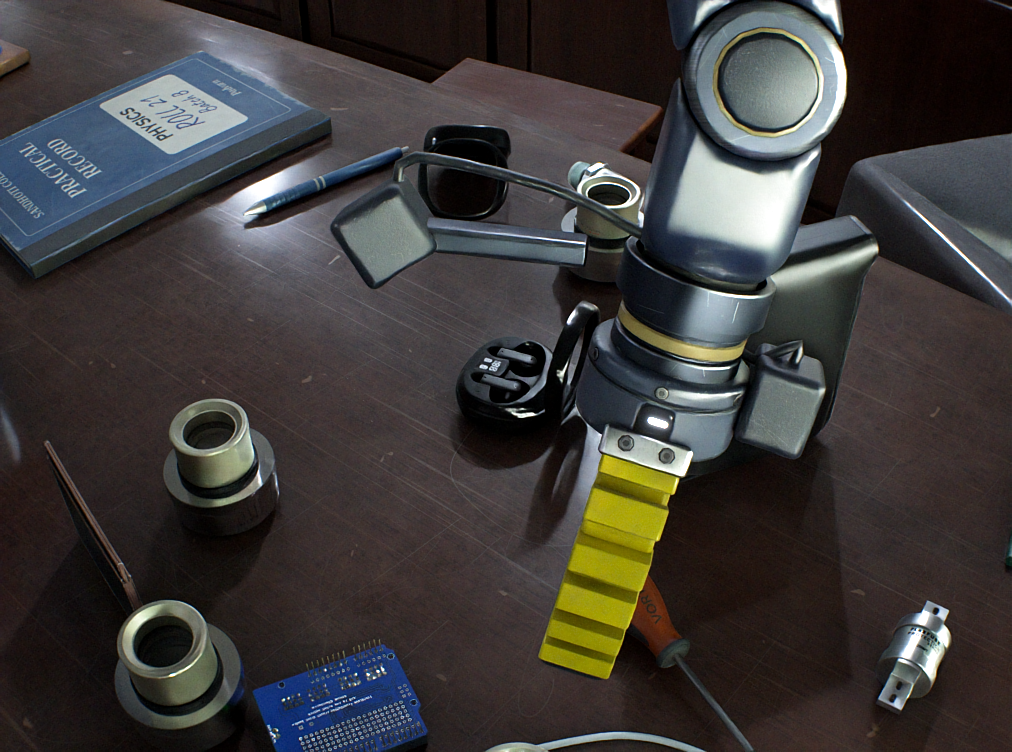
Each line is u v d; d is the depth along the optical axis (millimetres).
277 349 672
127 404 636
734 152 278
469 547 558
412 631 520
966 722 473
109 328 690
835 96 266
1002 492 580
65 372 658
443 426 623
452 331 684
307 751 458
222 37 1025
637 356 313
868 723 476
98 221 760
